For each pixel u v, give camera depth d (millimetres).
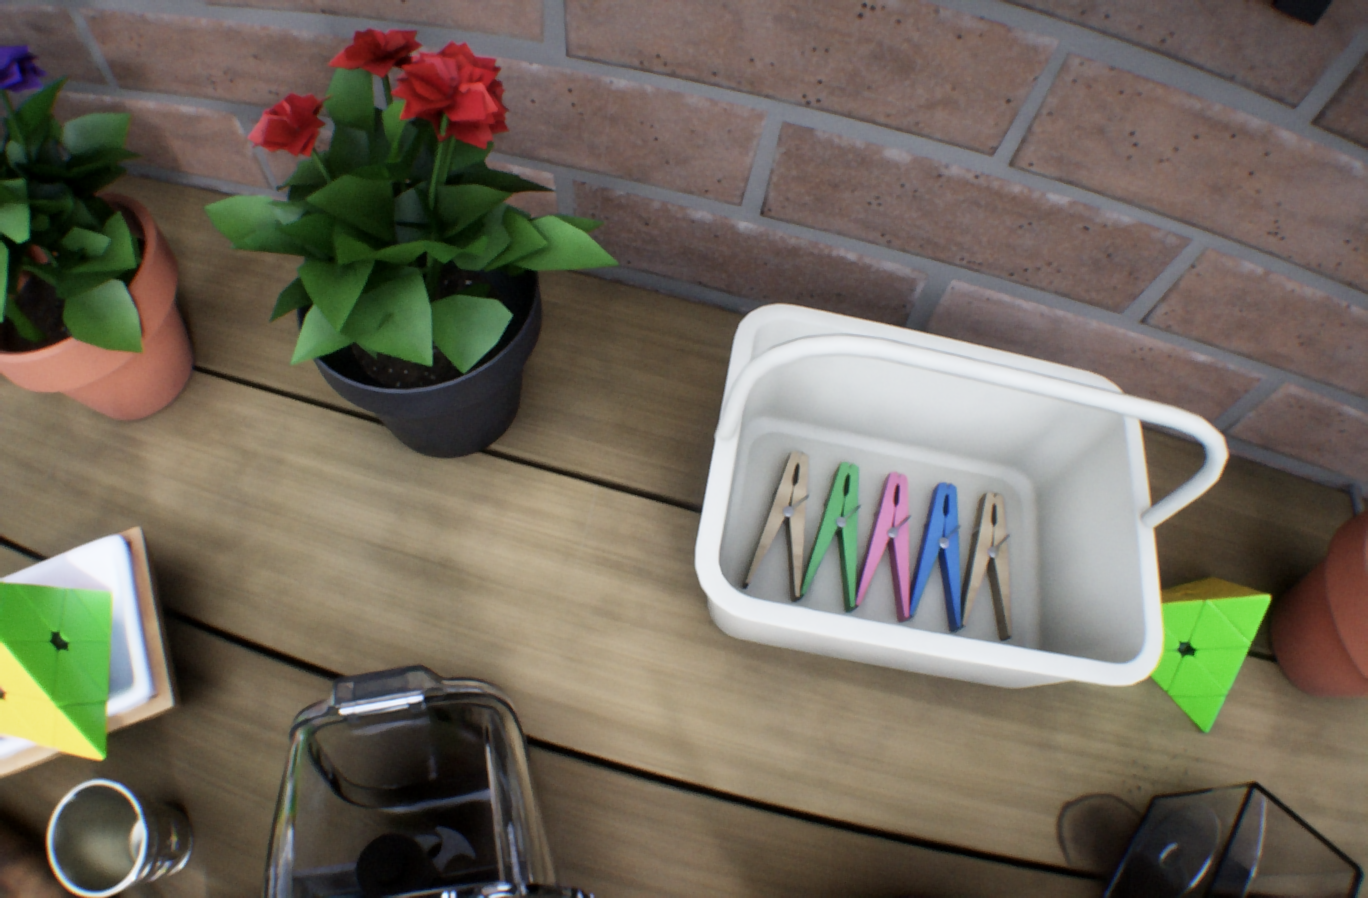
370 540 387
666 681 365
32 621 270
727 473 321
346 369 346
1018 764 357
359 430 417
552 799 335
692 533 404
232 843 310
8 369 314
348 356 352
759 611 294
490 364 326
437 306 293
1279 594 412
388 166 260
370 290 263
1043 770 356
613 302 473
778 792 344
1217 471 275
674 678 366
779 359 270
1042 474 416
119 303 322
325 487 399
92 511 378
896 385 391
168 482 391
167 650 329
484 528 395
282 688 346
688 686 365
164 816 286
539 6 330
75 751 268
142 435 403
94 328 314
